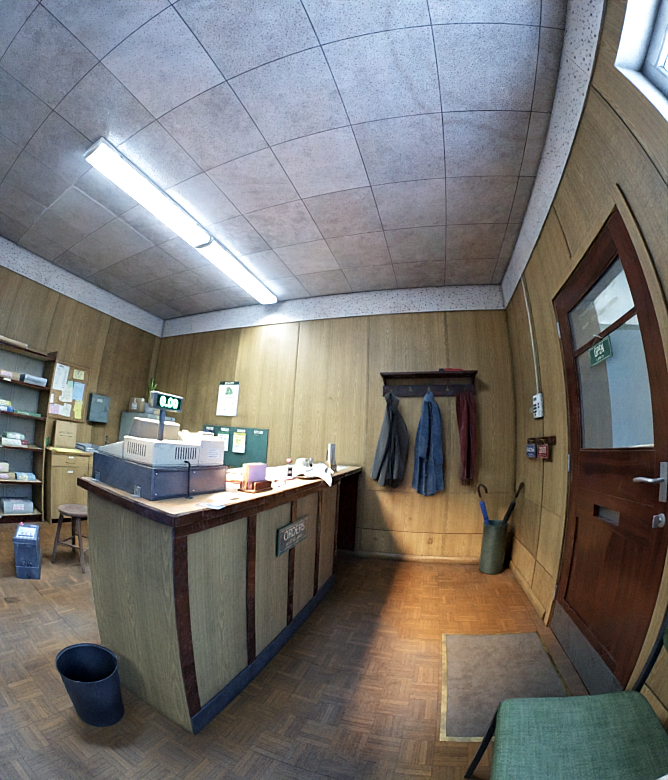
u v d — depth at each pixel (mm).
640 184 571
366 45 856
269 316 3662
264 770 438
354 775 435
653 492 627
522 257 2046
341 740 606
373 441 2950
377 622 1516
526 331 2188
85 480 864
